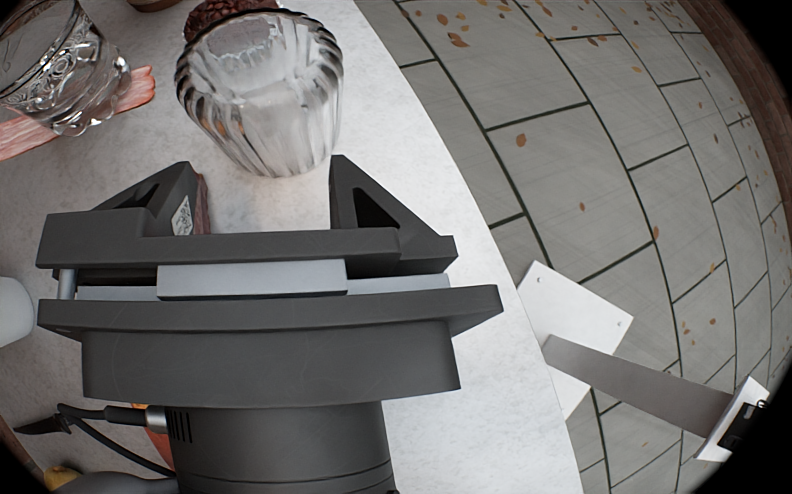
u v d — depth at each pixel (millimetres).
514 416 224
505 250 1125
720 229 1240
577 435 1120
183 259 78
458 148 1131
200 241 81
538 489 223
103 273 83
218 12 175
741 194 1275
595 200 1168
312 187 221
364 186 125
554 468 225
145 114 213
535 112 1165
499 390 224
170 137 214
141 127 213
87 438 193
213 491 60
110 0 213
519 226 1134
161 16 217
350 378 74
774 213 1314
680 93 1259
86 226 78
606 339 1133
